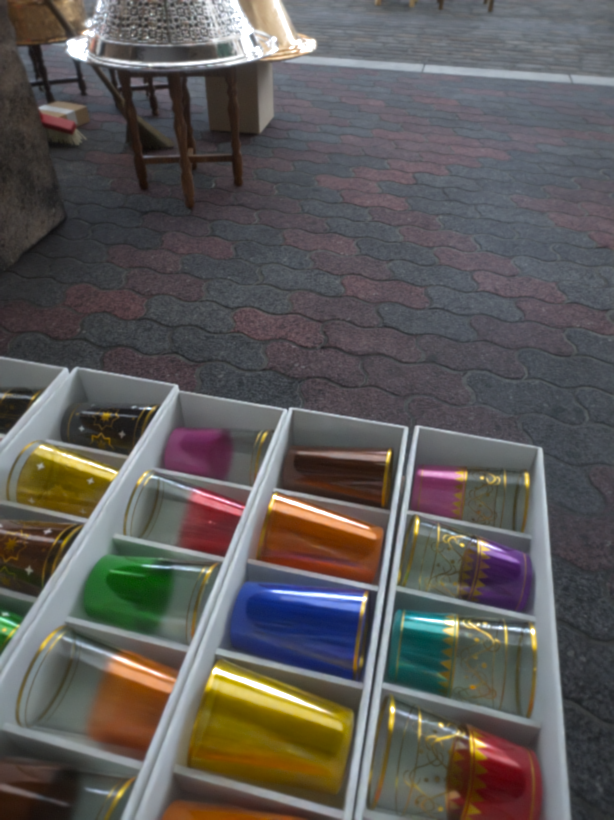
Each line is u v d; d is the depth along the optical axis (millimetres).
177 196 1906
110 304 1423
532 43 3807
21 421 395
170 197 1903
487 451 395
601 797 671
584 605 848
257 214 1819
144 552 358
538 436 1105
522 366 1265
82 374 440
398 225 1772
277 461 383
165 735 258
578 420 1140
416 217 1813
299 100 2746
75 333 1331
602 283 1535
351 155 2212
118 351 1283
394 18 4427
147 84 2598
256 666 302
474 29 4145
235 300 1444
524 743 294
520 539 361
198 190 1945
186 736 275
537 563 335
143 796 236
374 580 369
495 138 2382
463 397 1186
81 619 334
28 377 452
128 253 1616
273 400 1170
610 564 900
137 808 238
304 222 1778
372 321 1385
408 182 2022
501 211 1857
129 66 1508
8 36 1425
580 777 686
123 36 1501
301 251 1639
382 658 278
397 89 2914
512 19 4448
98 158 2150
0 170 1458
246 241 1684
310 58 3385
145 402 444
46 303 1424
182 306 1421
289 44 2172
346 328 1361
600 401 1182
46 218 1661
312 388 1200
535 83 3041
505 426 1124
